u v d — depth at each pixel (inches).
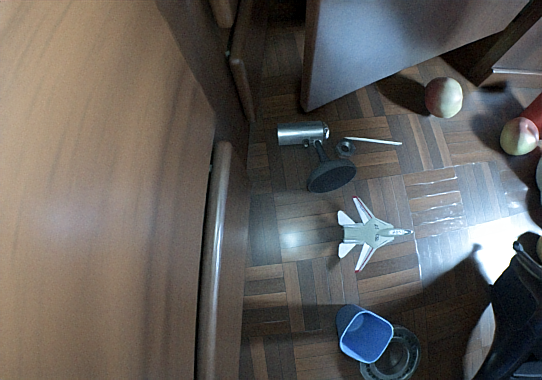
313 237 16.30
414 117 17.66
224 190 9.27
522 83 16.74
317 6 5.92
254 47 13.28
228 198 9.59
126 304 3.25
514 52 13.44
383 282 15.24
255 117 15.78
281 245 16.35
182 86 4.91
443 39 10.52
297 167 17.45
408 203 16.26
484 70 16.40
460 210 15.78
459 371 13.08
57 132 2.03
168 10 5.16
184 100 5.09
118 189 3.14
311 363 14.39
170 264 4.81
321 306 15.24
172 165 4.79
